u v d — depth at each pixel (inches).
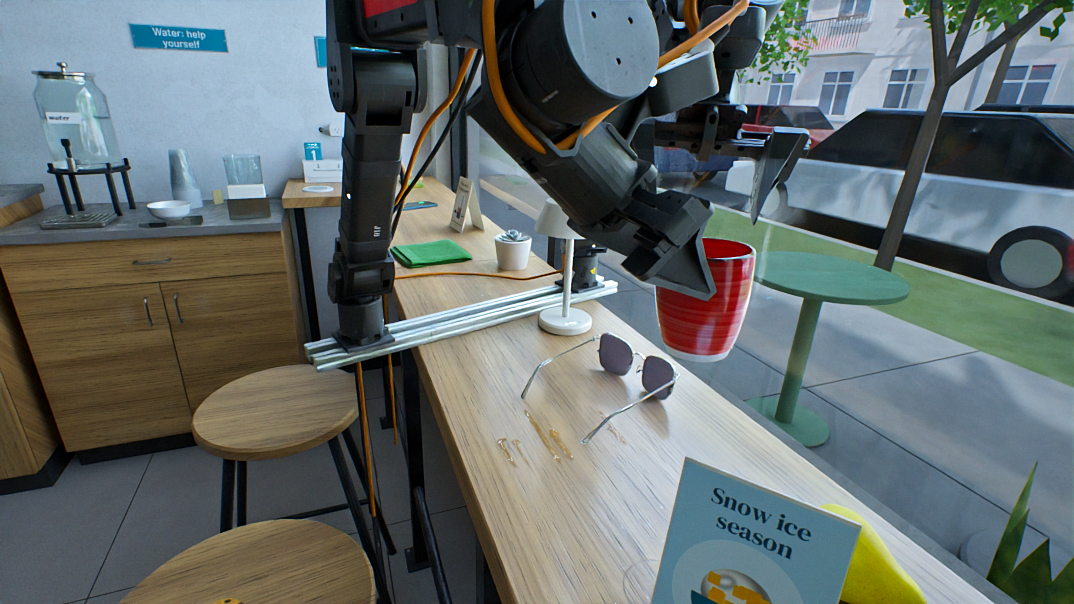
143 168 79.75
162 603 25.98
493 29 10.30
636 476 20.76
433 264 45.26
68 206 69.48
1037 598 25.83
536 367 28.87
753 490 12.43
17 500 69.38
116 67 74.43
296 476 75.33
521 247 43.86
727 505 12.78
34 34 70.20
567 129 11.56
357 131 20.35
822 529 11.68
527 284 41.58
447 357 29.64
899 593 14.50
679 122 17.99
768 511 12.28
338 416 41.35
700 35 12.58
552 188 12.99
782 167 16.82
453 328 31.96
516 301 36.45
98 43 72.83
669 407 25.51
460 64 84.93
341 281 26.46
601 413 24.84
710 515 13.02
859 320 137.11
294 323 77.80
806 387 103.64
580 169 12.42
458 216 57.30
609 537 17.83
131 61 74.78
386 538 61.17
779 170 16.74
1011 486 78.07
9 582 58.03
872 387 104.45
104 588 57.71
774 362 113.27
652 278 12.52
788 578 12.12
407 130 21.42
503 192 302.07
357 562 28.60
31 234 62.01
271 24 79.08
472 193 56.33
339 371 47.97
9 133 72.85
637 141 17.55
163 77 76.72
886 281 77.94
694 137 18.22
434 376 27.61
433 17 13.26
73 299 66.51
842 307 145.62
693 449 22.48
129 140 77.92
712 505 12.98
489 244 52.39
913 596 14.48
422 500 55.95
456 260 46.40
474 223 59.75
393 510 69.78
